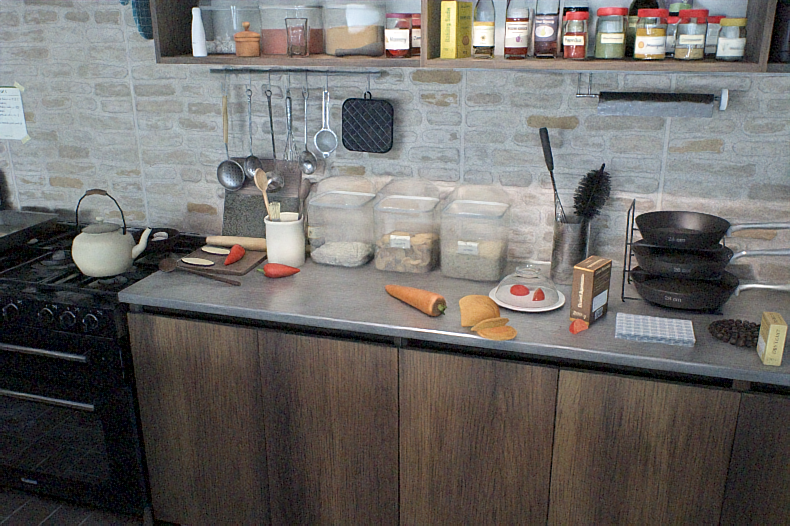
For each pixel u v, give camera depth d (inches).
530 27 77.36
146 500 92.11
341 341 75.37
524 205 88.84
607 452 70.24
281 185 93.65
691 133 80.57
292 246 87.87
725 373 63.54
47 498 102.49
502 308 76.28
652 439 68.40
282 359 78.36
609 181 84.66
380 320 73.43
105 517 98.51
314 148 94.55
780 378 62.24
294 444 81.59
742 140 79.20
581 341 68.42
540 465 72.92
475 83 85.74
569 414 70.17
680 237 72.05
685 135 80.82
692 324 72.05
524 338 69.13
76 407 85.13
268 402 80.81
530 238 89.72
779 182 79.45
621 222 85.76
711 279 73.53
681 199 83.11
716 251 72.58
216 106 96.99
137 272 92.44
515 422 72.23
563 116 83.99
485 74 85.03
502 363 70.59
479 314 71.73
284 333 77.22
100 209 108.43
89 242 84.47
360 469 79.91
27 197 111.75
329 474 81.45
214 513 88.78
